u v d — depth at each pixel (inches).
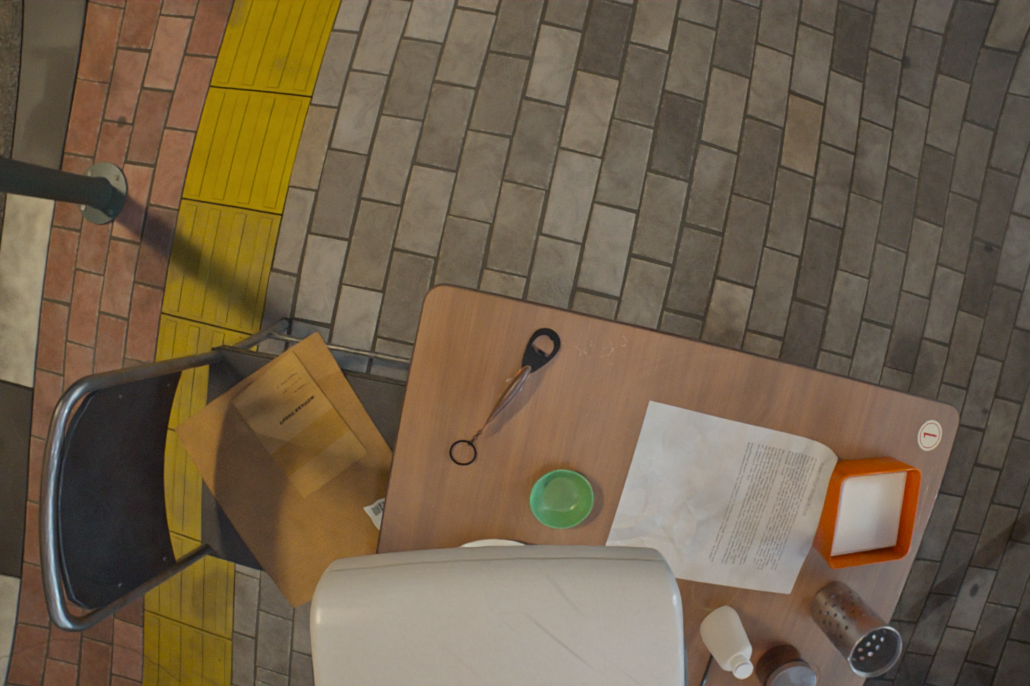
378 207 58.02
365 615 3.91
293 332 59.36
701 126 57.05
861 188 57.43
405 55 56.16
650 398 30.01
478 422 30.15
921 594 62.96
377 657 3.84
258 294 59.03
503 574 4.05
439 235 58.32
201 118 56.84
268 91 56.70
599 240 58.31
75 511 29.43
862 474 27.58
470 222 58.16
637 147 57.27
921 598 63.03
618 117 56.97
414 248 58.46
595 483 30.51
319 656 3.86
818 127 56.80
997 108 56.21
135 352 59.65
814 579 31.24
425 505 30.66
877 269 58.46
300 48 56.06
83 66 55.87
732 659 26.99
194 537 62.17
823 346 59.44
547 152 57.34
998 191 57.28
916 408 30.08
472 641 3.84
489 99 56.79
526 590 3.95
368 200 58.00
